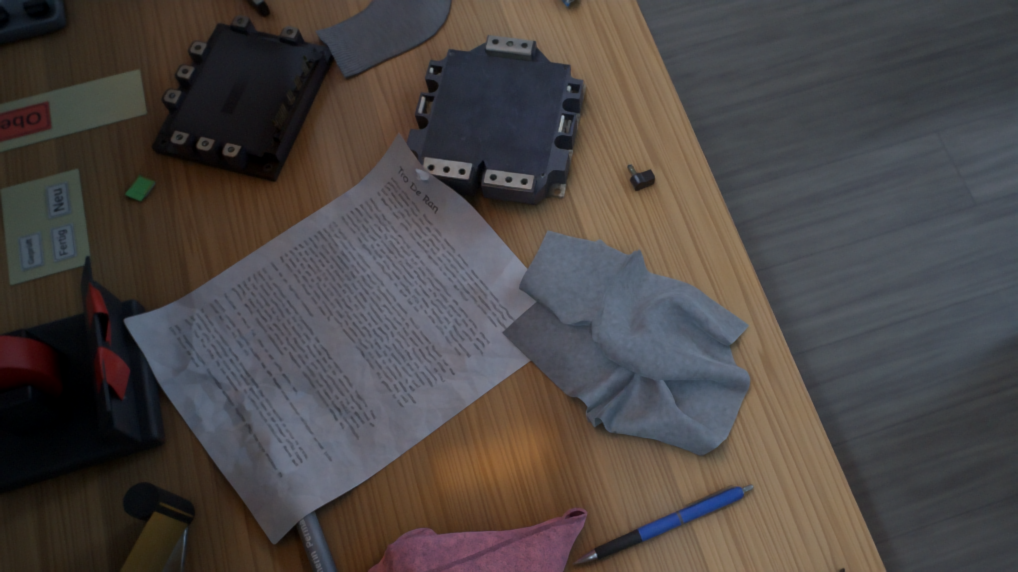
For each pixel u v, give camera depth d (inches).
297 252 26.67
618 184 27.52
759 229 67.21
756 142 70.03
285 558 23.41
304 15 29.95
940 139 70.08
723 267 26.47
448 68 28.03
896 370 63.07
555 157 26.82
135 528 23.71
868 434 61.37
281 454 23.76
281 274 26.40
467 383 25.14
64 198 27.34
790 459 24.34
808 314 64.66
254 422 24.49
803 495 23.97
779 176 68.90
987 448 60.98
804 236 66.98
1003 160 69.36
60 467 23.59
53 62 29.28
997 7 74.82
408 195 26.97
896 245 66.68
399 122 28.37
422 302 26.06
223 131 27.42
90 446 23.72
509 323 25.81
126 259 26.63
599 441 24.54
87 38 29.63
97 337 22.09
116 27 29.79
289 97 27.87
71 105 28.62
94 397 24.22
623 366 24.34
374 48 29.33
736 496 23.61
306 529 23.10
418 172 25.98
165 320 25.64
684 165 27.76
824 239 66.89
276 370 25.30
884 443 61.13
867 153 69.63
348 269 26.46
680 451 24.43
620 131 28.22
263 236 26.90
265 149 27.17
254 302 26.08
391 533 23.64
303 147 28.04
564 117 27.59
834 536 23.57
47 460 23.58
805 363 63.28
